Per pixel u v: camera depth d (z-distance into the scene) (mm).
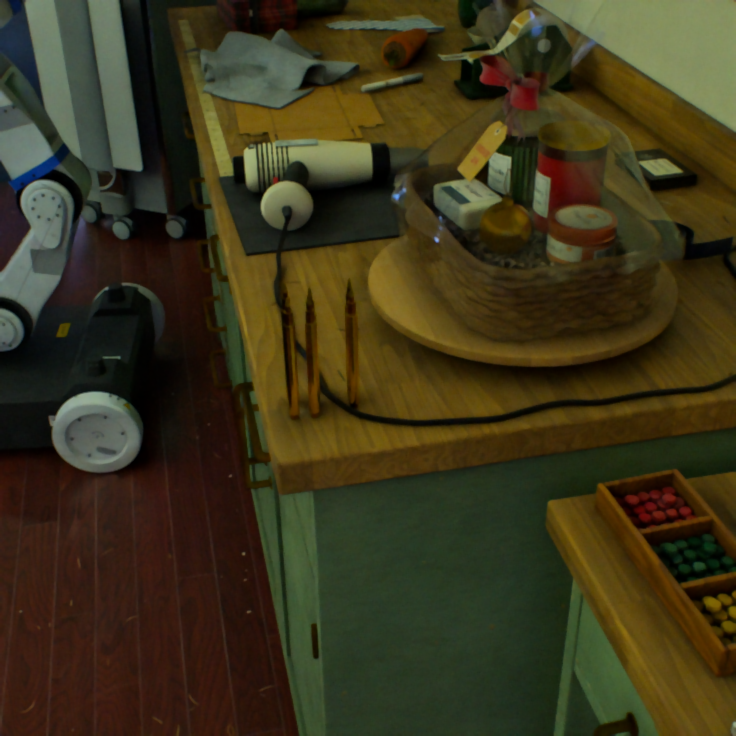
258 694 1846
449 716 1231
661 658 815
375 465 978
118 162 3262
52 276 2373
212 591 2064
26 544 2190
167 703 1833
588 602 907
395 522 1049
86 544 2187
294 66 1893
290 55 1919
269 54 1950
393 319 1105
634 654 823
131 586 2080
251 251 1322
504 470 1044
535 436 1003
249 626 1984
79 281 3209
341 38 2197
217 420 2565
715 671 797
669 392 1037
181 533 2212
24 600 2052
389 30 2247
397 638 1140
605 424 1014
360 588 1087
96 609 2028
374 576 1082
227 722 1796
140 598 2051
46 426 2383
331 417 1013
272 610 2018
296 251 1329
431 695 1203
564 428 1006
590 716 1113
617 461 1072
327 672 1144
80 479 2374
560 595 1161
